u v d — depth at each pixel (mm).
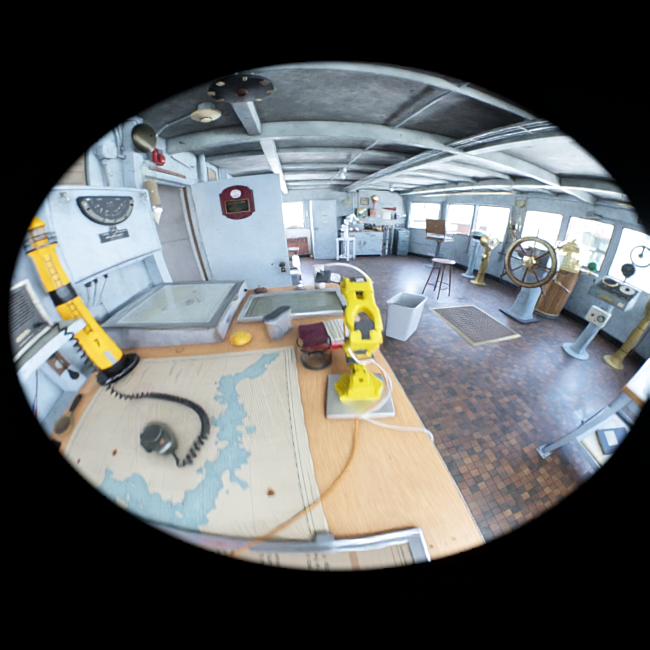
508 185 2125
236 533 175
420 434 380
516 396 1379
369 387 422
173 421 388
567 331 2178
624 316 1601
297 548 156
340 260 5594
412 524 199
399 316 2053
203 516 195
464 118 758
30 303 217
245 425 403
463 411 1331
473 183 2731
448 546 143
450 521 192
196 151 1264
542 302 2559
